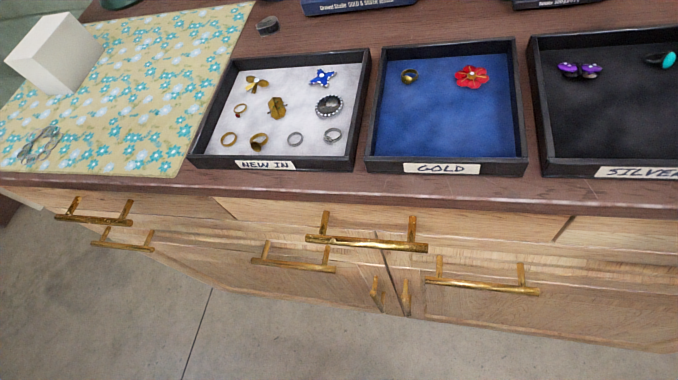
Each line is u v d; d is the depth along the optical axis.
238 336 1.218
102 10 0.718
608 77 0.348
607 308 0.607
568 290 0.555
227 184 0.401
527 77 0.378
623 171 0.288
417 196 0.338
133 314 1.359
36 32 0.554
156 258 0.908
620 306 0.586
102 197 0.550
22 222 1.774
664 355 0.925
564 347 0.985
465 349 1.039
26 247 1.678
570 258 0.457
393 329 1.113
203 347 1.227
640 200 0.288
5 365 1.377
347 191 0.358
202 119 0.469
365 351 1.099
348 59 0.442
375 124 0.369
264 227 0.542
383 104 0.400
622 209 0.294
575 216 0.349
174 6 0.653
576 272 0.492
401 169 0.345
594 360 0.954
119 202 0.557
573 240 0.395
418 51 0.414
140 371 1.237
